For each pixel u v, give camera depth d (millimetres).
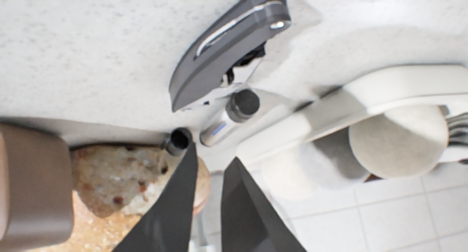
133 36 168
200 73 180
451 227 965
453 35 235
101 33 161
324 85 292
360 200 874
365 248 847
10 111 231
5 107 223
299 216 801
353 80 291
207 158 544
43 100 223
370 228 865
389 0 177
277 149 364
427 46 246
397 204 914
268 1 146
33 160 243
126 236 100
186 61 190
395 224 897
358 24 196
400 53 251
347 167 346
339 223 836
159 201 117
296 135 344
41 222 241
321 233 812
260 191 148
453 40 244
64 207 264
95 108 252
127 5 145
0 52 162
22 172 231
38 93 212
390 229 887
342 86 302
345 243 830
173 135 360
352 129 308
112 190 328
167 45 182
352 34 207
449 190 994
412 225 916
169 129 342
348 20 190
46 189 249
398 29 211
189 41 182
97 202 320
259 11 146
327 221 825
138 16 153
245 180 150
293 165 413
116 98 241
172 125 330
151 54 189
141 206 348
